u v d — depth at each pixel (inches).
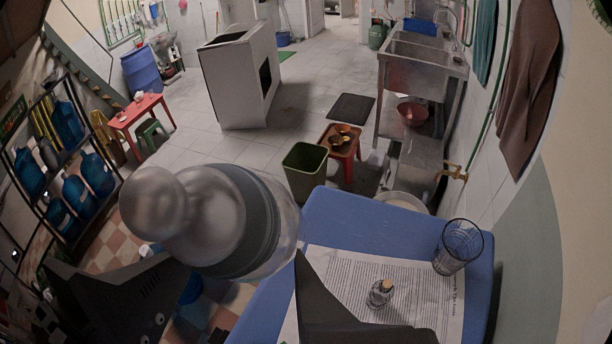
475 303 14.09
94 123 84.12
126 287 2.76
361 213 21.43
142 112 83.08
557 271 8.16
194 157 86.69
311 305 2.77
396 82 61.60
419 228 19.69
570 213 8.45
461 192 42.02
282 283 17.60
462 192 41.31
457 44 59.08
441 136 71.98
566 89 9.15
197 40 141.89
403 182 62.77
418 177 59.34
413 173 59.26
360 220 20.94
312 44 167.83
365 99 104.33
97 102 109.97
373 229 20.19
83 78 92.62
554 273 8.47
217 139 92.86
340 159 67.24
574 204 8.09
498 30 25.23
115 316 2.39
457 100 54.95
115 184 74.99
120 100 108.65
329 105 102.81
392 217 20.79
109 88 98.95
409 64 54.74
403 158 59.96
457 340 12.41
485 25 28.44
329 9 255.95
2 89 28.10
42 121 66.22
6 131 22.70
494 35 27.65
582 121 7.22
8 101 36.87
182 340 42.92
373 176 73.24
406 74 58.50
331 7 262.70
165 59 149.65
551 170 12.34
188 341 42.90
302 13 165.08
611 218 3.15
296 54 153.20
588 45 3.79
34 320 26.87
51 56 62.78
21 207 52.01
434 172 55.84
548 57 10.68
